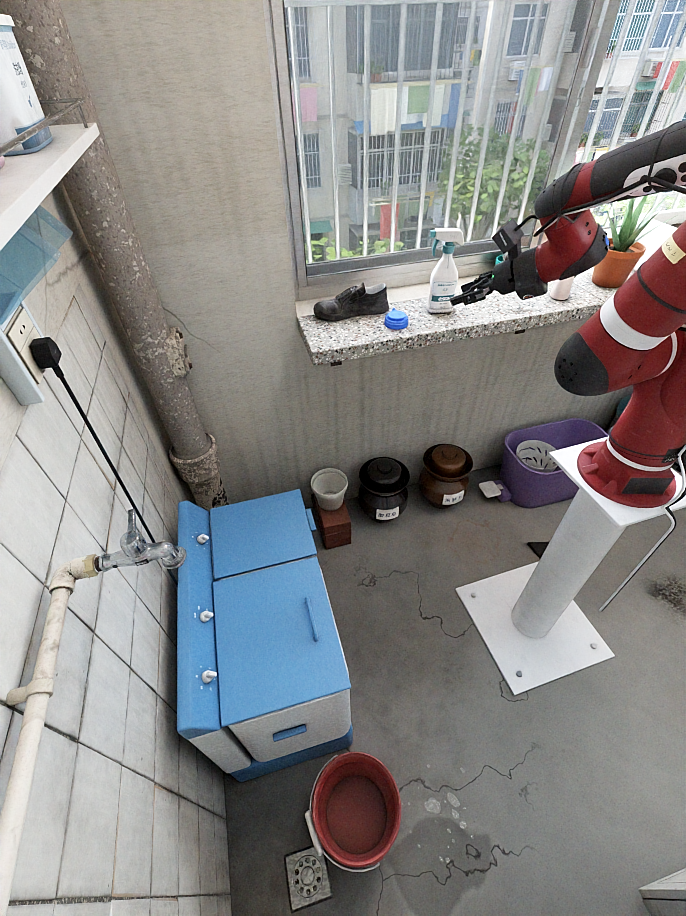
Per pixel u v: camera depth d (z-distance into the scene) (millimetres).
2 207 351
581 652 1497
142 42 862
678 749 1300
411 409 1749
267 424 1605
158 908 700
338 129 1138
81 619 650
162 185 1029
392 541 1860
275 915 1079
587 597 1653
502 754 1304
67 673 582
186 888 831
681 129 630
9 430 566
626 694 1411
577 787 1243
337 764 1173
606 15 1150
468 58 1109
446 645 1540
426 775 1273
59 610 526
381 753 1315
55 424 696
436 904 1085
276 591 1105
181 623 990
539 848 1153
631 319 648
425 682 1454
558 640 1528
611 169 709
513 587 1678
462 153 1256
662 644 1520
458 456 1808
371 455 1873
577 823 1187
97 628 692
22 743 425
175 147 987
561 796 1229
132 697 770
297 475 1835
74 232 979
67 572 560
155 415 1380
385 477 1737
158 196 1041
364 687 1449
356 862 1035
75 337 855
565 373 796
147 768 770
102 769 619
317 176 1199
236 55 910
